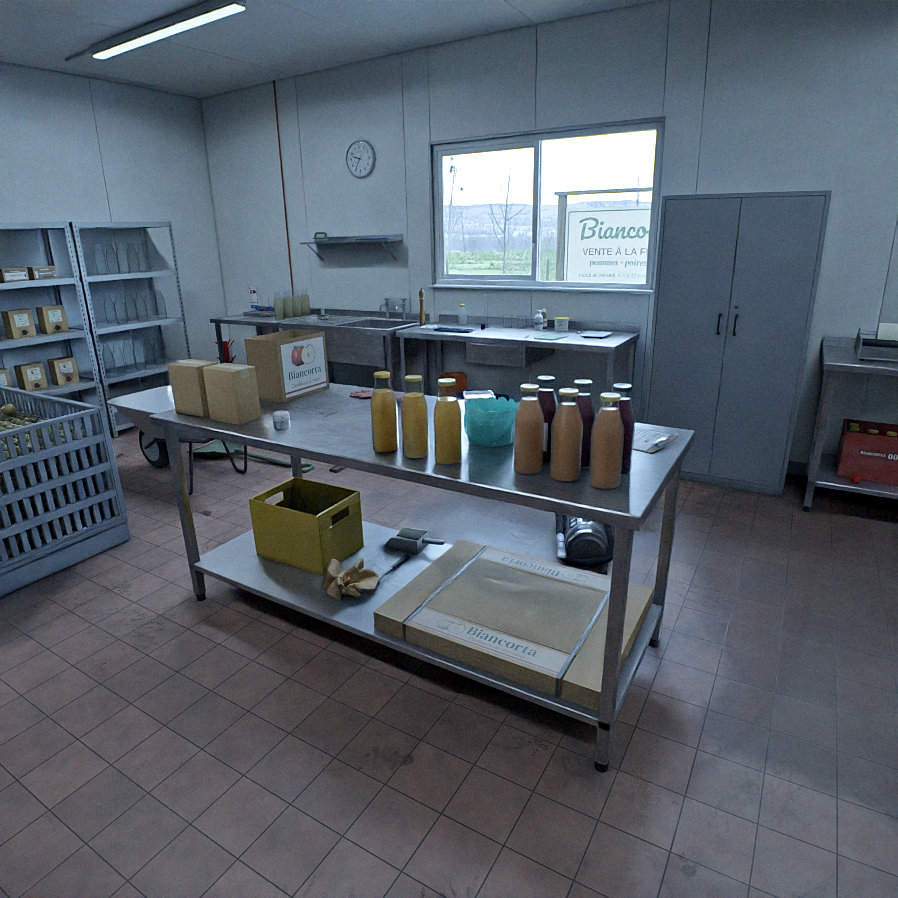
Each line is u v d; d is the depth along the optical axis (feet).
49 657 7.711
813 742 6.143
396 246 16.810
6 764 6.038
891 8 10.020
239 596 9.073
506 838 5.255
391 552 8.977
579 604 7.183
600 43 12.638
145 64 15.120
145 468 14.445
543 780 5.837
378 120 15.935
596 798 5.621
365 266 17.557
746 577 9.261
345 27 13.129
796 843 5.082
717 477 12.644
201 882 4.888
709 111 11.986
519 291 15.312
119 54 14.203
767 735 6.266
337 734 6.458
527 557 8.278
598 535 9.031
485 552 8.438
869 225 11.166
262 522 8.662
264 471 14.099
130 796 5.697
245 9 11.857
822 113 11.023
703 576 9.329
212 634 8.179
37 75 14.837
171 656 7.736
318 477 13.670
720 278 11.500
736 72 11.539
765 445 11.959
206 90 18.019
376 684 7.202
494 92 14.129
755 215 10.876
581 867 4.975
